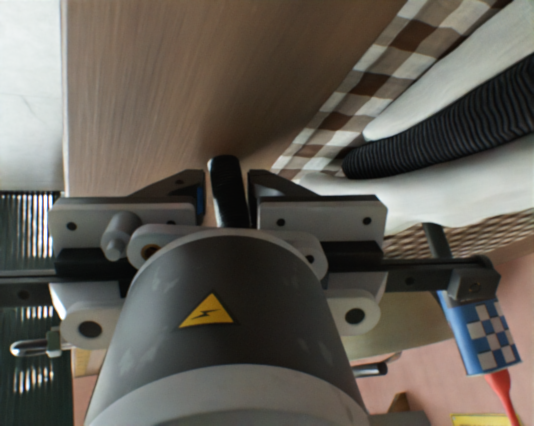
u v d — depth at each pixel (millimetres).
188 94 150
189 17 119
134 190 213
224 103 159
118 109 151
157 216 125
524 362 754
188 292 81
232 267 88
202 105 158
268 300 80
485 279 132
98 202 127
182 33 124
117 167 188
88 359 961
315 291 97
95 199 128
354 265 132
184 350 67
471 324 607
